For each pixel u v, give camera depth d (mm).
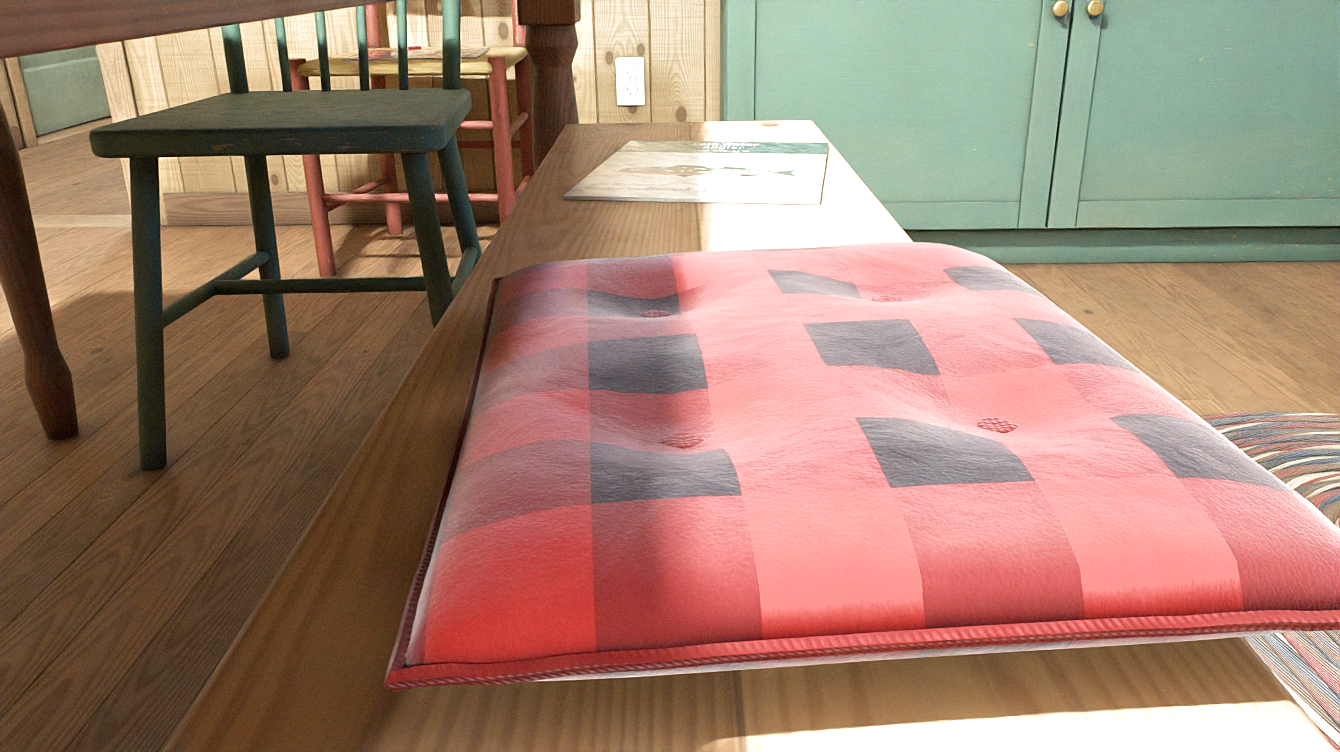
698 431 355
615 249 711
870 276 504
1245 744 261
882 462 307
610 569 270
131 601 1121
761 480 300
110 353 1838
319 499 1327
